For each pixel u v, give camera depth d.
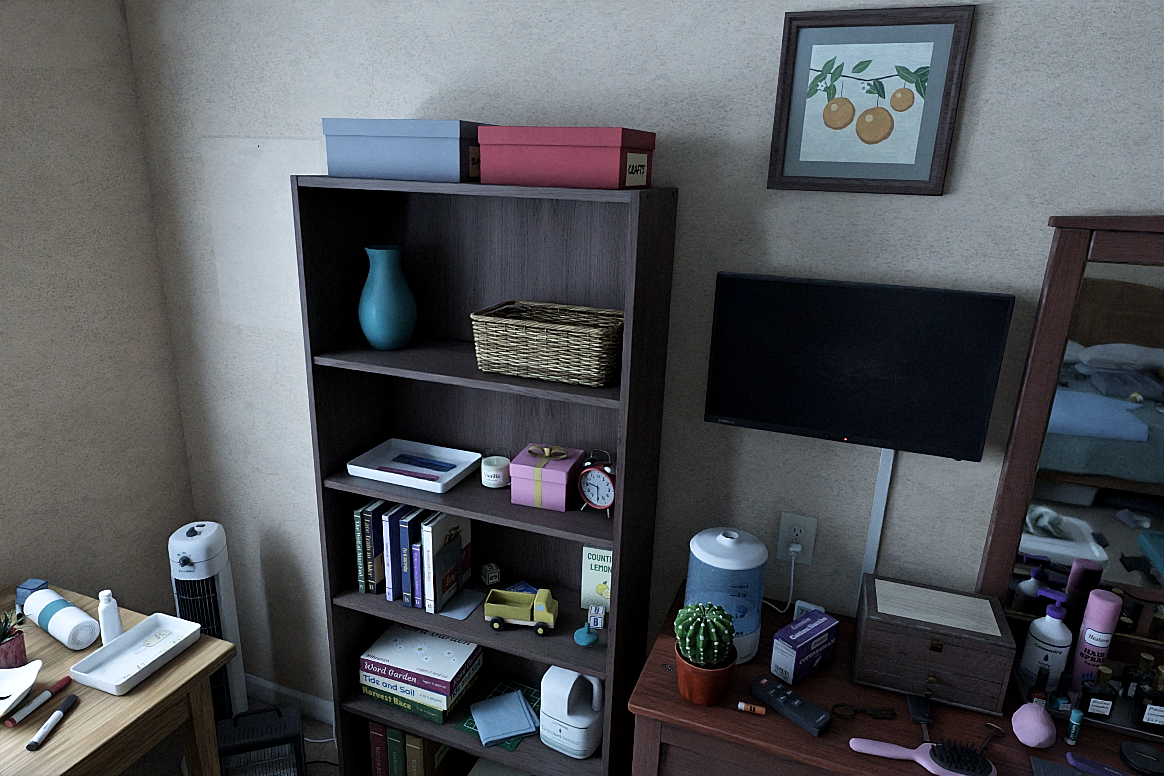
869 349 1.453
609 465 1.586
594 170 1.365
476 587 1.925
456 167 1.470
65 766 1.327
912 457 1.559
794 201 1.506
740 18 1.451
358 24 1.749
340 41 1.779
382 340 1.711
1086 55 1.273
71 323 1.961
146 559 2.282
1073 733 1.313
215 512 2.398
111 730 1.412
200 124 1.997
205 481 2.375
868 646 1.424
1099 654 1.407
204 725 1.669
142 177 2.097
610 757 1.681
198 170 2.042
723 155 1.532
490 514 1.616
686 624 1.356
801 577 1.723
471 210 1.745
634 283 1.344
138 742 1.514
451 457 1.900
